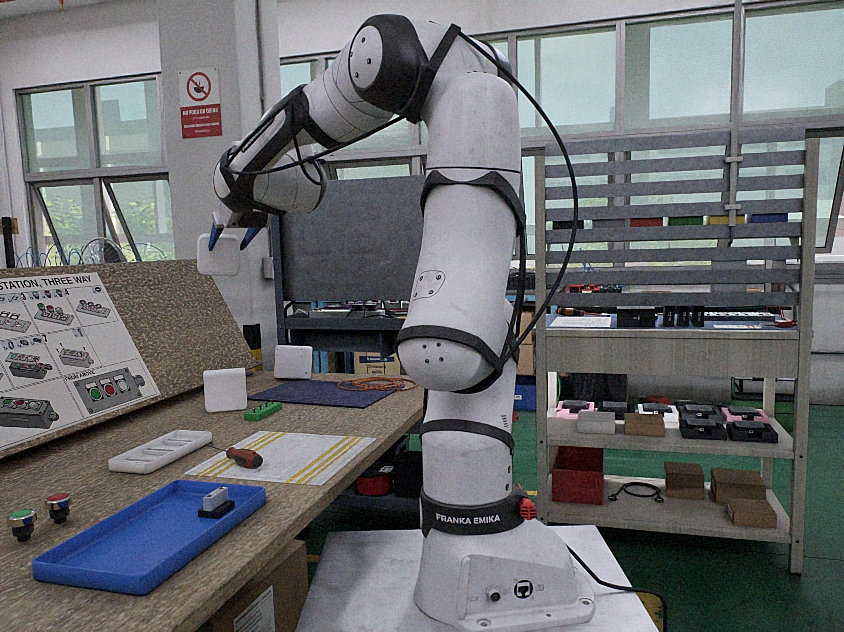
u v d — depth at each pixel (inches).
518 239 200.90
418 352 26.75
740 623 75.44
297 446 43.15
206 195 101.81
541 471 93.34
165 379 56.29
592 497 97.41
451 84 28.56
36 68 225.14
